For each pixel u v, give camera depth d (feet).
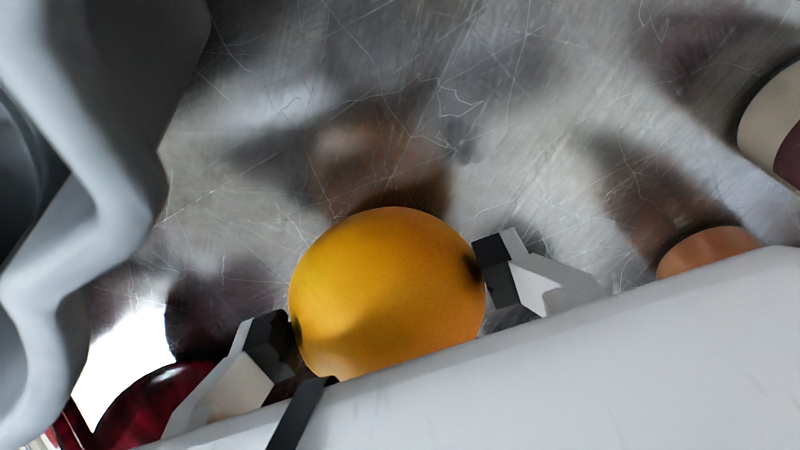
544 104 0.460
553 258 0.618
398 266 0.390
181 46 0.219
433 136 0.476
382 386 0.285
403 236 0.411
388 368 0.300
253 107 0.440
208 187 0.500
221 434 0.303
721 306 0.243
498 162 0.504
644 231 0.595
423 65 0.424
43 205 0.363
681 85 0.456
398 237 0.409
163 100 0.183
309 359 0.414
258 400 0.430
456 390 0.262
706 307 0.246
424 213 0.463
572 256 0.618
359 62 0.418
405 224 0.424
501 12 0.397
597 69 0.438
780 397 0.197
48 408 0.200
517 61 0.427
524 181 0.525
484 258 0.402
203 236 0.548
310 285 0.402
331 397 0.294
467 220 0.560
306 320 0.400
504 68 0.431
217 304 0.635
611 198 0.552
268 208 0.526
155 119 0.172
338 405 0.285
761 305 0.235
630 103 0.466
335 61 0.416
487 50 0.418
